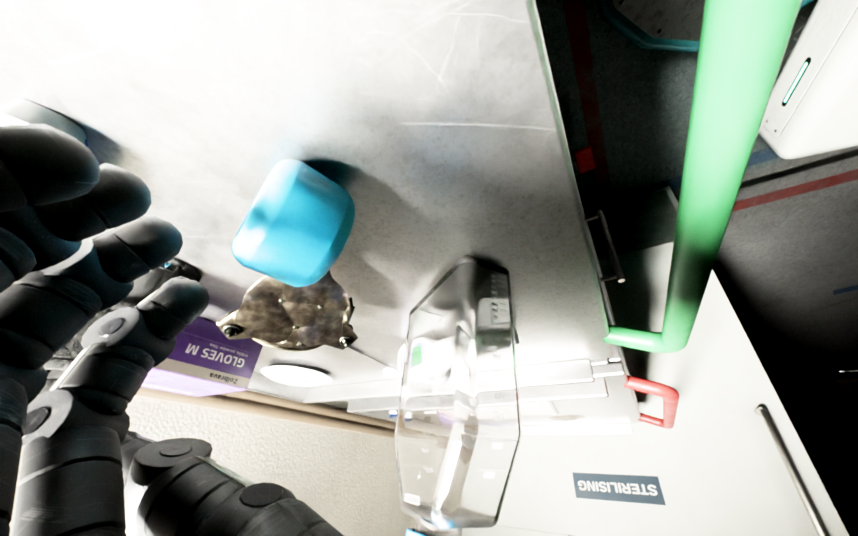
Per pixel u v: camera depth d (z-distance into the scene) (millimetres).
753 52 91
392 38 113
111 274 113
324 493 706
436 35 112
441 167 161
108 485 93
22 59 125
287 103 135
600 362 489
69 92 136
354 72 124
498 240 209
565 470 1004
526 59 117
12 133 66
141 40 117
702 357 966
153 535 98
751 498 780
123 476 110
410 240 213
